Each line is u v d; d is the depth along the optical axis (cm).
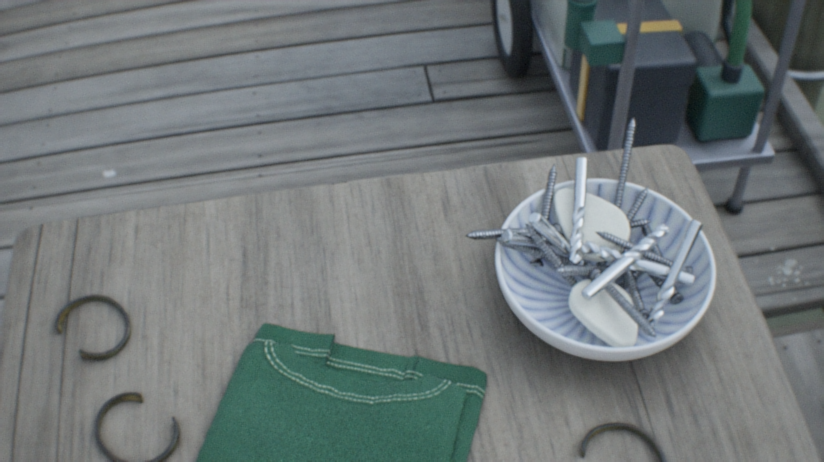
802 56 231.7
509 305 65.9
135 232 77.4
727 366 66.8
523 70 212.0
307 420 64.0
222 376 67.6
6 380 67.3
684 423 63.7
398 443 62.5
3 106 225.2
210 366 68.2
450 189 79.7
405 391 65.2
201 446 63.6
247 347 68.0
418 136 210.9
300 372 66.7
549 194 71.1
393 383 66.1
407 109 217.3
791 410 63.8
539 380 66.7
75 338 70.0
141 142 212.8
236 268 74.4
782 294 177.8
